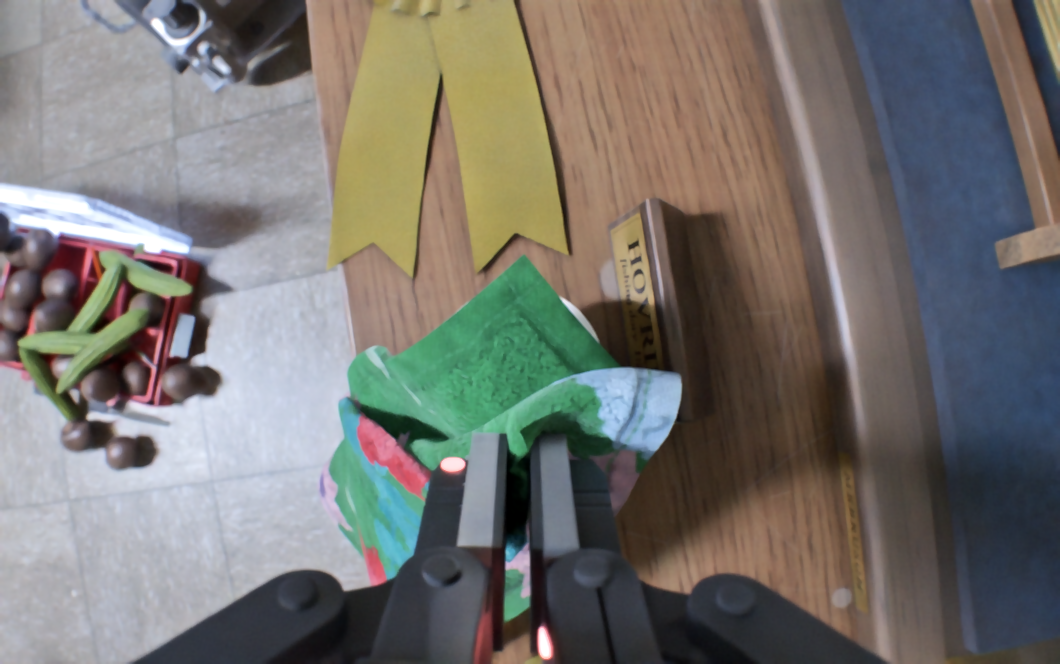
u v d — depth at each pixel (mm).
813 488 197
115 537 1040
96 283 1051
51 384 986
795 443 199
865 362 179
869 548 176
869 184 183
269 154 1078
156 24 882
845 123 185
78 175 1110
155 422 1041
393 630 76
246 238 1067
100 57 1131
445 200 216
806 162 187
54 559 1046
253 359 1046
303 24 1097
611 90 215
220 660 70
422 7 222
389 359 152
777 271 205
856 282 181
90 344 933
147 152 1100
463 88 217
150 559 1031
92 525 1045
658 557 200
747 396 202
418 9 223
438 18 220
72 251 1086
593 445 131
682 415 179
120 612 1027
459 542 94
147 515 1038
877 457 176
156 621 1020
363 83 221
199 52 907
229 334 1054
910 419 176
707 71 213
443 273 213
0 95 1147
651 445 127
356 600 88
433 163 217
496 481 110
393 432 201
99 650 1024
